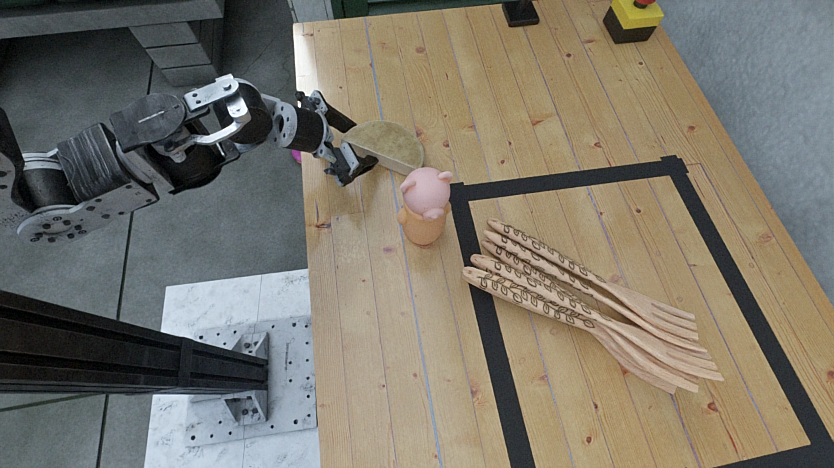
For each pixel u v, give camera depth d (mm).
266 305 834
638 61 703
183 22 1425
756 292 530
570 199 582
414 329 499
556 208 576
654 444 452
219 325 815
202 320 818
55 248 1370
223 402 687
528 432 453
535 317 509
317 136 495
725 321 513
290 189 1490
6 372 264
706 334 505
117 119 381
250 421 727
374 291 518
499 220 552
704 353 450
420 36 716
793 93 740
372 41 707
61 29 1362
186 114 388
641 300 505
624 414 464
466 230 557
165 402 753
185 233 1405
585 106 657
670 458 446
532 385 475
